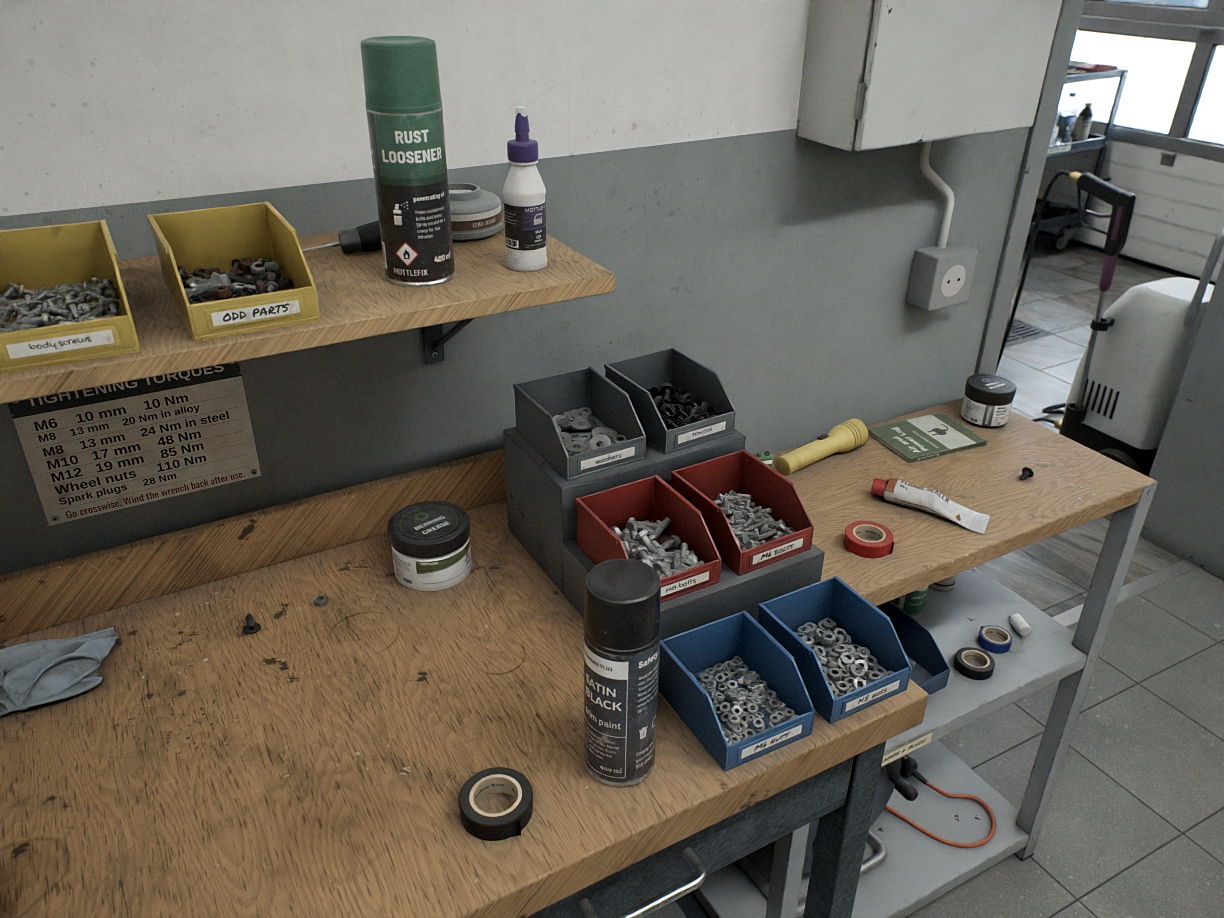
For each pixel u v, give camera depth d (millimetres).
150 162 910
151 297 844
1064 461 1478
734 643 978
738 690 937
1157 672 2278
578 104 1095
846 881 1110
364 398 1123
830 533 1302
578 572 1029
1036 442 1530
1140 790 1977
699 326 1326
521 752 883
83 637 1005
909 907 1666
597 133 1123
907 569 1234
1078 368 2930
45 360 716
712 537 1026
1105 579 1513
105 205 908
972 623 1641
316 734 901
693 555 1002
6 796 840
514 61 1038
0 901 755
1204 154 4451
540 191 885
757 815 952
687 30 1123
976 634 1617
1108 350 2825
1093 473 1448
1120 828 1896
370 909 747
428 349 1132
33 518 1000
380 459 1169
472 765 870
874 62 1129
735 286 1327
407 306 834
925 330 1566
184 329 784
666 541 1028
